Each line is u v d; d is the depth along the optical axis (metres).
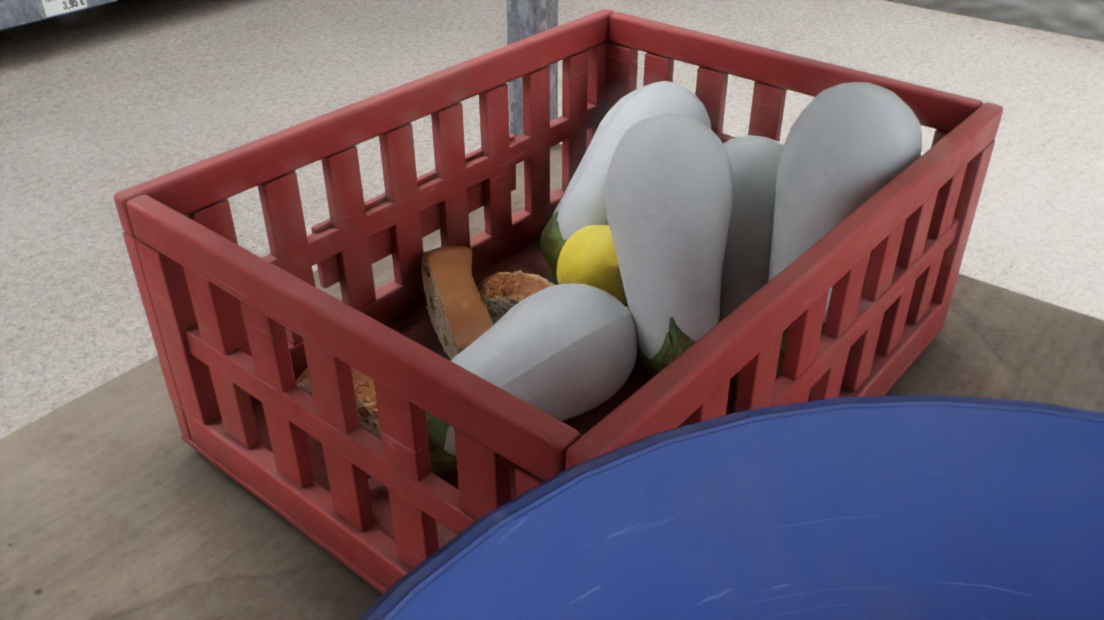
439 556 0.175
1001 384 0.619
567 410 0.535
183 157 1.364
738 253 0.578
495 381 0.511
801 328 0.442
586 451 0.316
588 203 0.643
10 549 0.501
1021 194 1.276
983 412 0.211
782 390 0.453
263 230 1.189
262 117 1.484
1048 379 0.623
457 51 1.739
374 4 1.976
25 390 0.927
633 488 0.201
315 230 0.574
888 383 0.591
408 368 0.359
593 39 0.709
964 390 0.614
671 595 0.221
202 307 0.467
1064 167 1.345
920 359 0.641
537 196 0.726
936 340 0.659
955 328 0.671
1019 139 1.424
